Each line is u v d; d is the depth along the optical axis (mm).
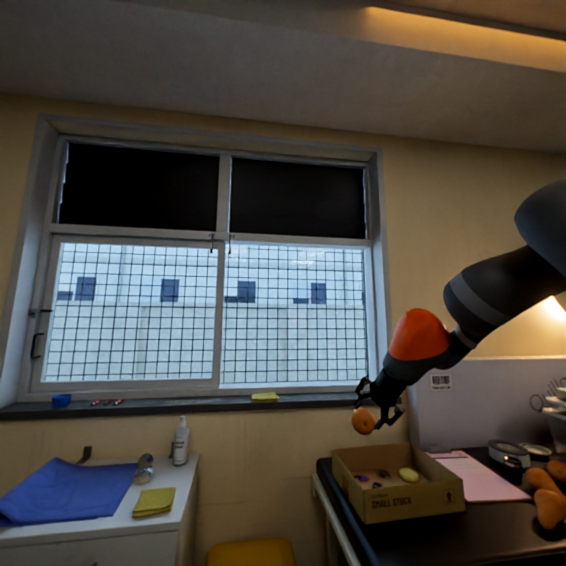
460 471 987
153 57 1091
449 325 1414
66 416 1079
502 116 1396
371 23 1036
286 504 1168
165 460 1070
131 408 1116
